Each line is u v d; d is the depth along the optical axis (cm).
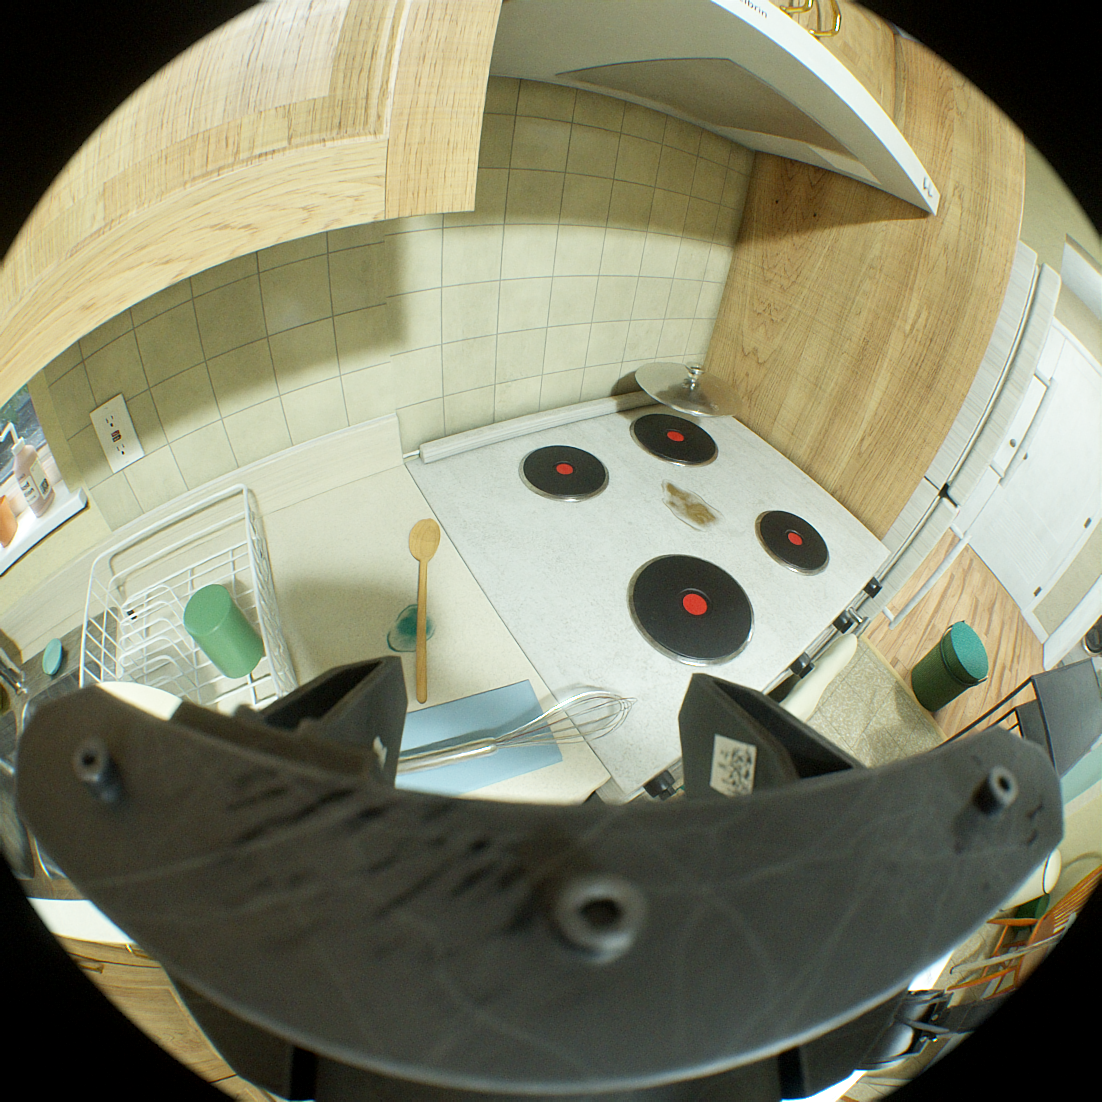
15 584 29.6
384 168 19.7
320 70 10.2
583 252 65.2
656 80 29.1
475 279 59.7
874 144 22.9
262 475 59.9
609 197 58.4
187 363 40.7
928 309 49.6
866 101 15.4
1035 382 141.3
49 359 10.7
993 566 222.2
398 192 21.8
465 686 50.9
